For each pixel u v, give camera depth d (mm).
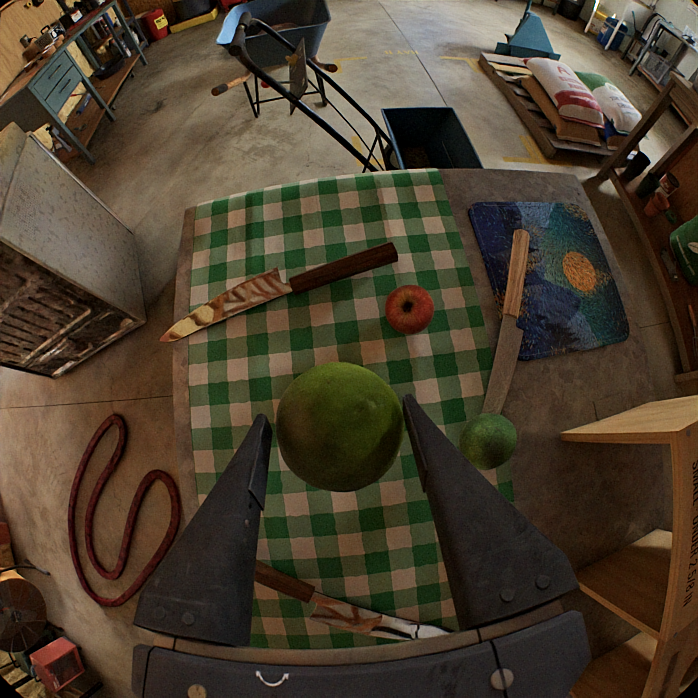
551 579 65
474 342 400
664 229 1239
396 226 449
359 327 413
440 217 452
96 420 1248
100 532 1102
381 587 327
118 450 1183
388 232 446
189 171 1600
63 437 1227
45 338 994
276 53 1230
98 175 1690
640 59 1700
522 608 60
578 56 2004
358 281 429
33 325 883
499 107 1670
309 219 457
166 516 1132
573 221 445
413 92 1711
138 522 1122
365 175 472
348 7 2230
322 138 1604
